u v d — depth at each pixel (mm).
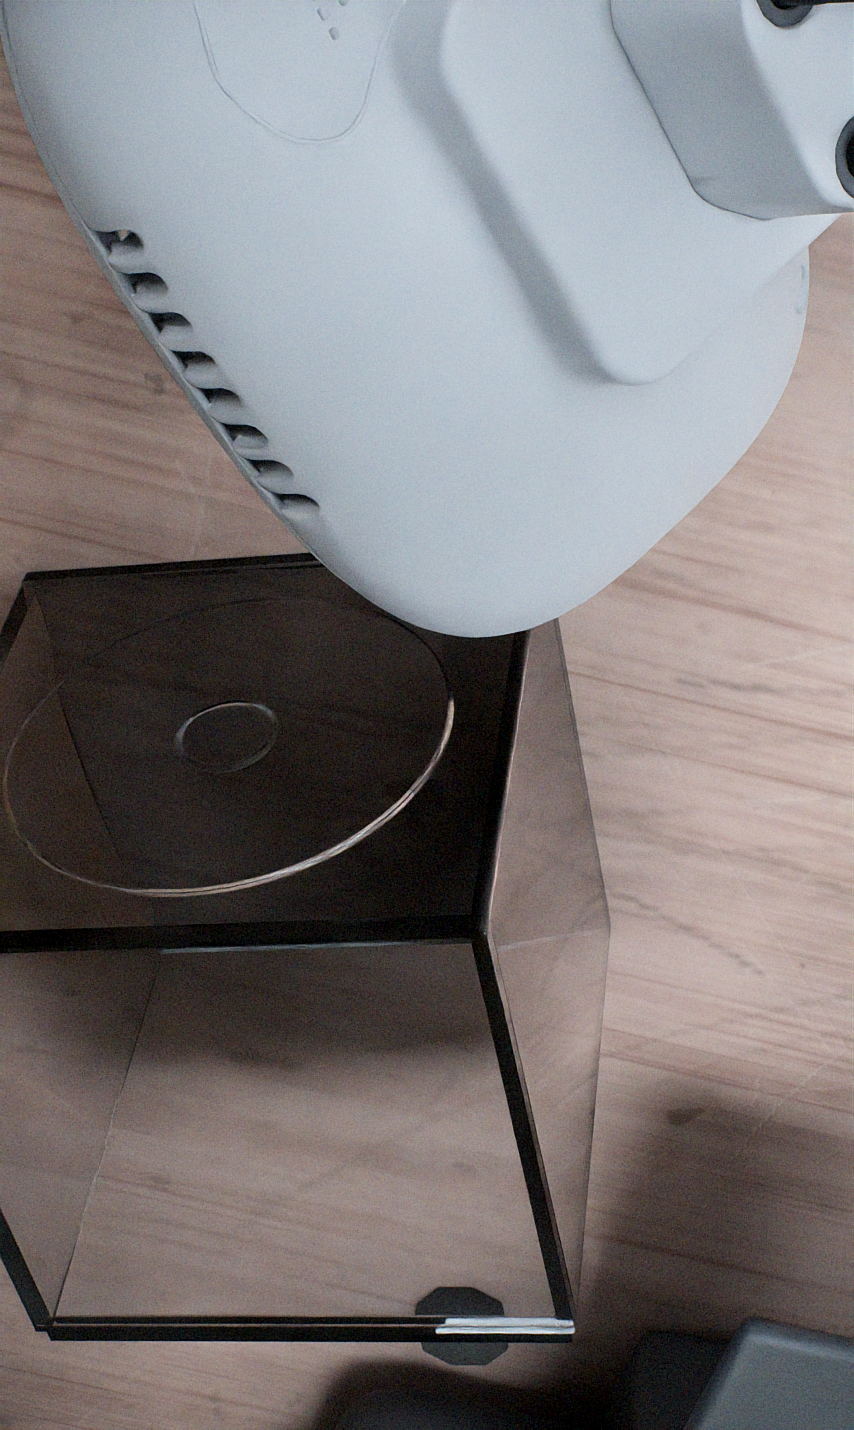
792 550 301
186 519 310
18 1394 462
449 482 225
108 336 293
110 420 301
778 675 315
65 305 290
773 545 301
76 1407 463
